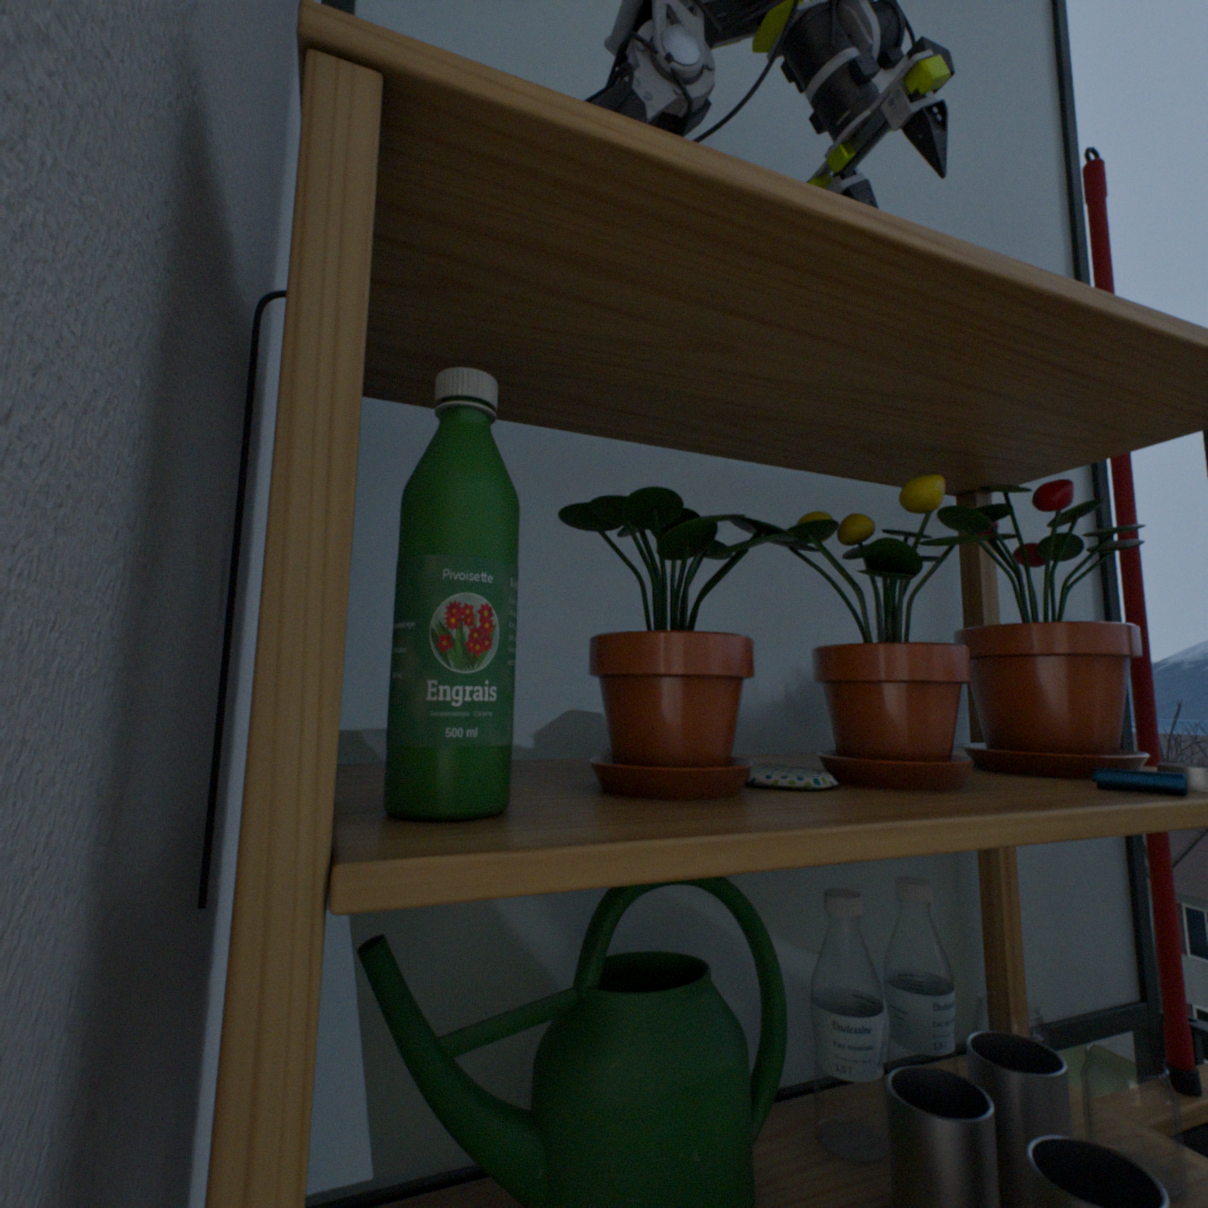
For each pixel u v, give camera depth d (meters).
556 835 0.292
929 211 0.954
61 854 0.199
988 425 0.646
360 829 0.298
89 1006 0.235
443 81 0.292
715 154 0.344
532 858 0.264
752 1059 0.688
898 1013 0.661
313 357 0.260
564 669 0.664
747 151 0.839
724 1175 0.494
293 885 0.235
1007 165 1.036
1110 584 0.991
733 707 0.420
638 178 0.343
